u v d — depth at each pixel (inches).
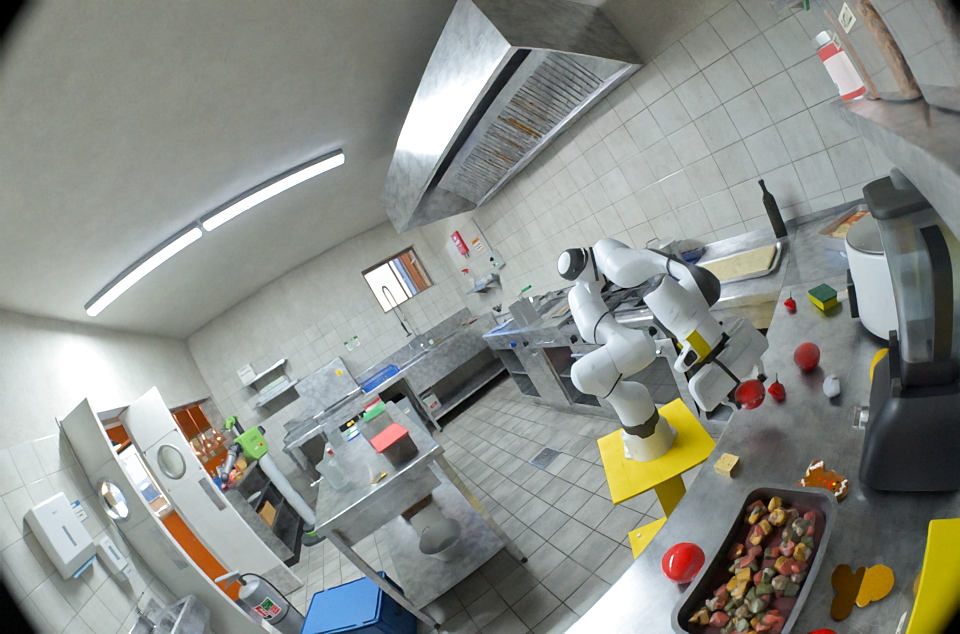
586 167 82.48
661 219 73.01
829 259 29.93
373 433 80.04
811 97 31.14
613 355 33.14
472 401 173.43
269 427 141.38
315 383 131.97
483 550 56.14
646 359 32.21
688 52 44.76
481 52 41.32
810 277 30.58
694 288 25.38
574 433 96.40
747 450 19.03
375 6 41.90
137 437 59.70
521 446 106.07
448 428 154.89
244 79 39.67
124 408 58.51
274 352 148.47
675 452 32.66
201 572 39.38
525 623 42.18
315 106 60.69
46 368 28.60
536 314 102.65
